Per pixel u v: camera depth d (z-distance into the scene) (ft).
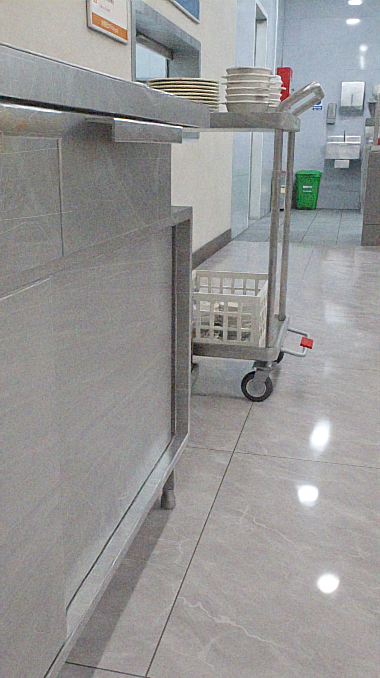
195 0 12.923
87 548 3.165
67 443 2.826
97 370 3.114
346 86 27.753
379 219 17.869
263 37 23.097
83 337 2.913
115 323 3.315
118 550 3.402
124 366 3.507
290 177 7.486
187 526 4.644
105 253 2.865
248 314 6.698
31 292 2.221
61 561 2.655
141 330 3.760
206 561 4.256
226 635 3.620
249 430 6.231
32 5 6.670
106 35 8.643
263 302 6.926
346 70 27.983
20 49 1.823
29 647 2.424
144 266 3.726
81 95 2.243
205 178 15.140
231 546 4.418
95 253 2.741
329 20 27.636
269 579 4.088
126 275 3.428
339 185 29.259
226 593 3.956
